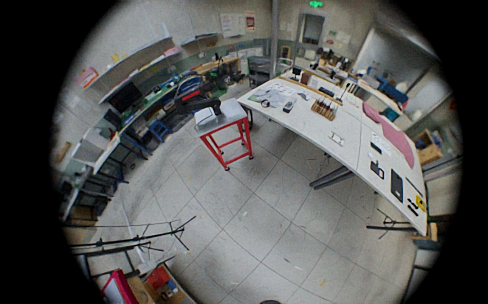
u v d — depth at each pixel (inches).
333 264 29.30
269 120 69.32
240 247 36.87
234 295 25.27
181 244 35.80
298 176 51.65
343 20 41.35
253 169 54.35
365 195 43.17
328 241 35.26
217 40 63.35
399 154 22.80
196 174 53.60
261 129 67.08
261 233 39.79
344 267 27.33
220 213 44.17
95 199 33.86
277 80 43.61
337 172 28.60
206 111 31.19
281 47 105.30
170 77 57.55
